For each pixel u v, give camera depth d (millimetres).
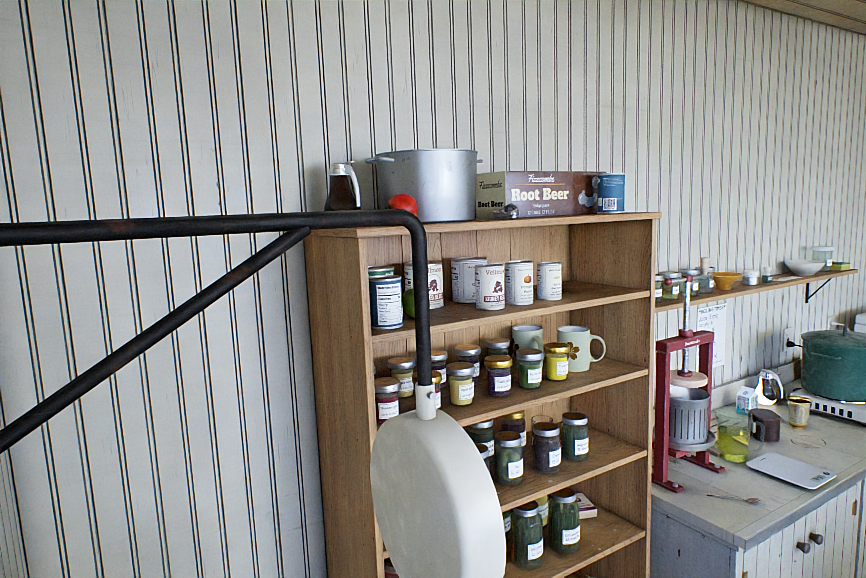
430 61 1602
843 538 1980
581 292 1680
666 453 1848
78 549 1262
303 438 1517
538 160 1851
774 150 2577
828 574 1944
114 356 372
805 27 2606
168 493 1351
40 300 1177
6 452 1148
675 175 2224
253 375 1429
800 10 2464
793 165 2677
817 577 1900
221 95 1320
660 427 1843
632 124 2064
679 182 2242
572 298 1581
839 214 2966
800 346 2757
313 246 1394
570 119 1907
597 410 1906
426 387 500
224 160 1339
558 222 1431
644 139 2106
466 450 475
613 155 2029
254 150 1372
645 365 1718
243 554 1463
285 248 424
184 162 1295
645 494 1771
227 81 1324
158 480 1338
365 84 1505
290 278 1452
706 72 2259
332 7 1436
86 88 1181
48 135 1155
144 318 1284
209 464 1394
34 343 1180
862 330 2937
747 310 2598
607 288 1738
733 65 2350
